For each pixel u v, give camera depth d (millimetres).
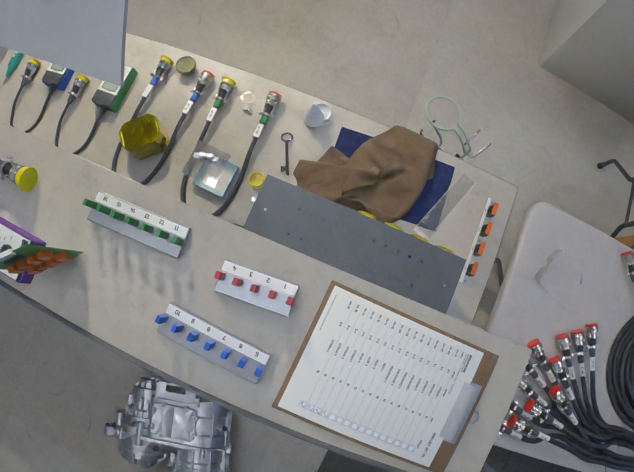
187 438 1489
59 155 658
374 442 613
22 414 1719
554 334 1101
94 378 1757
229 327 633
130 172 1125
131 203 652
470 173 1150
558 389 1021
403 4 2022
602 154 1956
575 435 1015
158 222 637
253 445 1745
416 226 1121
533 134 1953
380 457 614
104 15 135
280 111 1156
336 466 1738
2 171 622
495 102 1967
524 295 1113
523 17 2042
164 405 1517
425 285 892
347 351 629
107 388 1754
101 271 637
